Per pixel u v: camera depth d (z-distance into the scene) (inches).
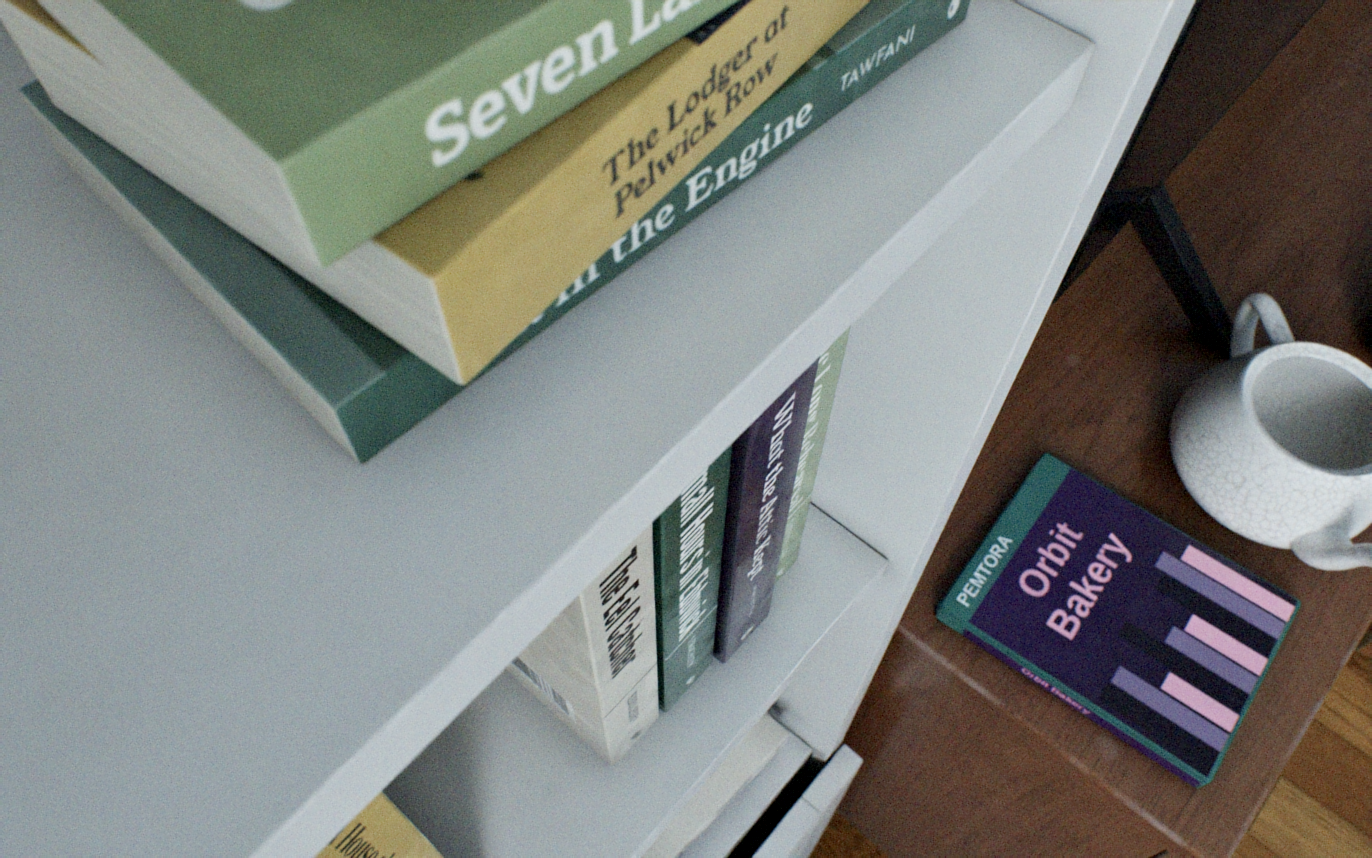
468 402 8.07
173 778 6.65
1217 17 20.72
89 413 7.99
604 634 13.31
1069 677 24.50
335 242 6.20
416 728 7.19
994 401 15.23
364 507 7.62
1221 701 24.25
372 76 5.91
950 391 15.39
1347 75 35.59
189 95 5.96
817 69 8.90
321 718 6.85
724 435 8.54
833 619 19.39
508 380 8.18
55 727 6.80
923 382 15.69
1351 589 26.22
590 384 8.17
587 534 7.54
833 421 18.13
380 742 6.87
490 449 7.87
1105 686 24.40
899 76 9.94
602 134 6.93
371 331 7.47
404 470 7.77
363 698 6.92
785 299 8.60
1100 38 10.20
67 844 6.44
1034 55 10.10
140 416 7.98
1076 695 24.31
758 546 15.77
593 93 7.03
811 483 17.27
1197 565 25.95
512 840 17.41
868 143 9.50
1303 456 27.83
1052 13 10.36
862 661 24.16
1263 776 23.90
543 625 7.91
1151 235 28.67
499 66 6.25
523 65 6.39
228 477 7.73
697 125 7.91
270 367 7.92
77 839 6.46
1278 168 33.40
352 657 7.05
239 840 6.47
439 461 7.81
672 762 18.07
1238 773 23.93
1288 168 33.40
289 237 6.31
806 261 8.80
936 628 25.60
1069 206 11.76
